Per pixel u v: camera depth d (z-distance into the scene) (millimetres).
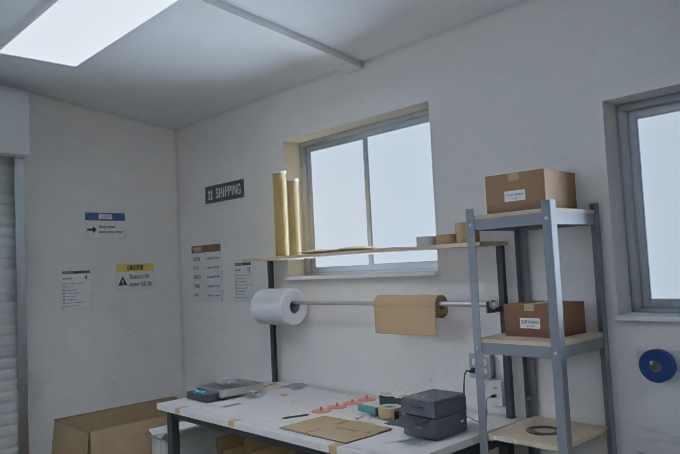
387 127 3758
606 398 2663
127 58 3814
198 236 4971
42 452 4350
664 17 2531
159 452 3809
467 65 3192
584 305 2751
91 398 4599
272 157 4313
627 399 2619
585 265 2750
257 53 3663
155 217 5046
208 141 4881
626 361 2623
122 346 4783
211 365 4824
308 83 4055
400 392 3341
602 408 2692
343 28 3309
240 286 4562
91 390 4603
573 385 2784
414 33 3333
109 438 3851
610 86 2680
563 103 2828
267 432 2937
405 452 2488
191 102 4549
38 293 4410
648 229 2738
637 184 2764
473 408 3150
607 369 2635
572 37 2801
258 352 4406
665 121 2693
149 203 5020
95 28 2626
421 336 3386
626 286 2727
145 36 3502
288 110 4196
